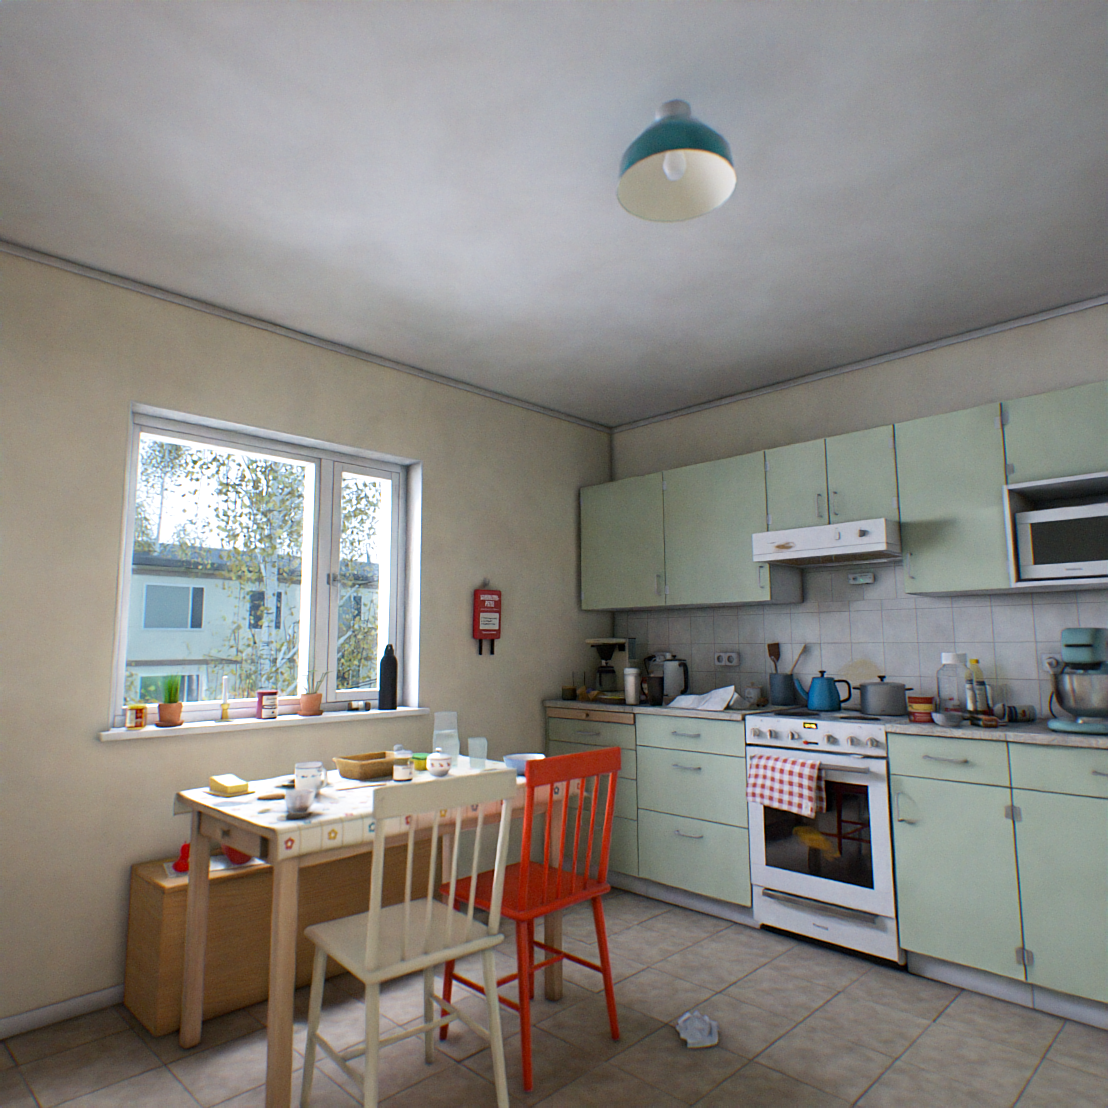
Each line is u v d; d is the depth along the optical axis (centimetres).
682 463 430.5
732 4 158.8
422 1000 254.6
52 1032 234.9
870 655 345.6
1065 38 168.3
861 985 264.0
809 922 295.5
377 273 272.8
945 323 318.3
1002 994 252.9
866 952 279.4
